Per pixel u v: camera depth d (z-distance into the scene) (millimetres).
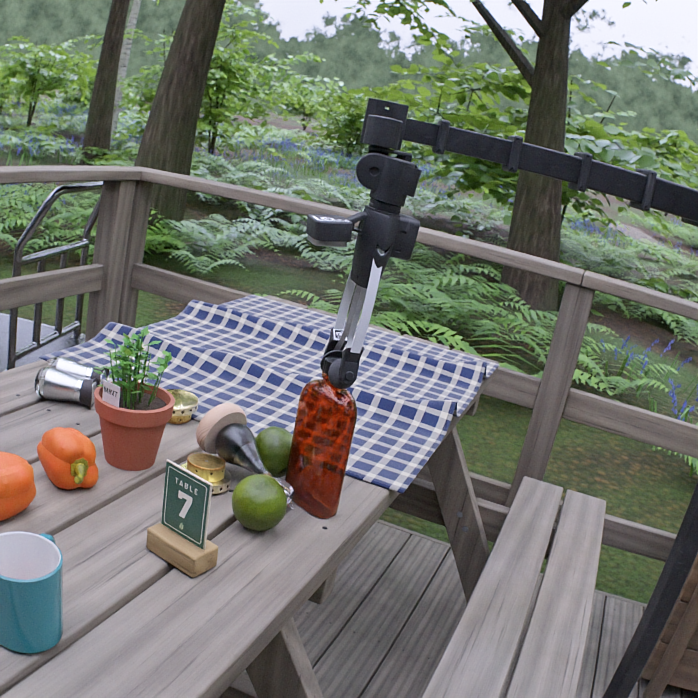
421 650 1858
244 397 1343
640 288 1993
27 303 2163
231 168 10125
